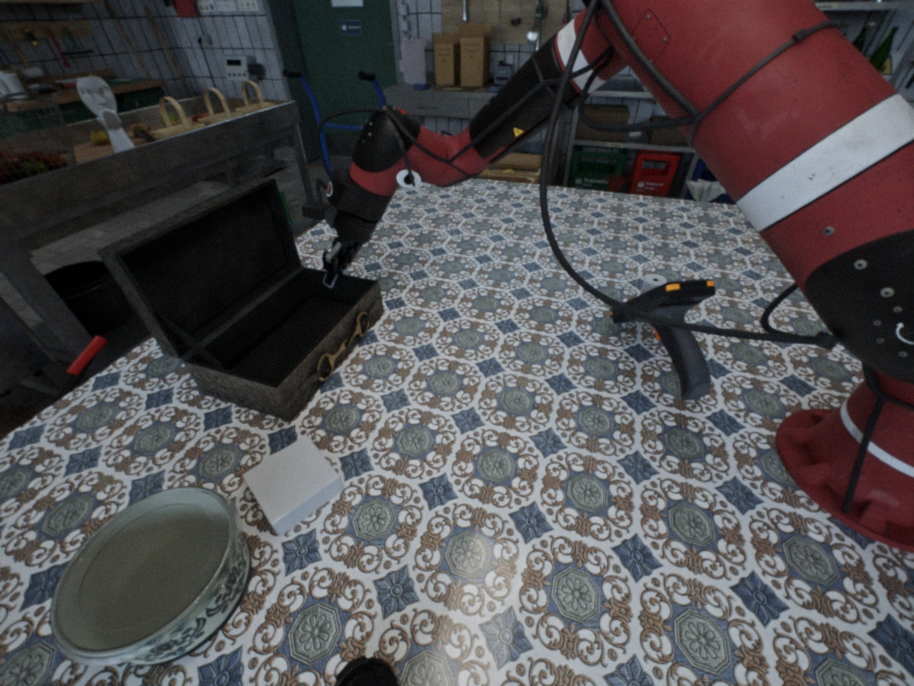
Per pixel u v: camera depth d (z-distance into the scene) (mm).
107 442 587
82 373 1215
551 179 3379
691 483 525
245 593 432
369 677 359
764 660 383
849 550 458
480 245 1054
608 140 2954
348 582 439
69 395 660
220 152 1931
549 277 925
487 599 425
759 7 272
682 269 946
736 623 406
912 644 391
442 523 488
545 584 435
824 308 307
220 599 390
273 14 3643
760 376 673
